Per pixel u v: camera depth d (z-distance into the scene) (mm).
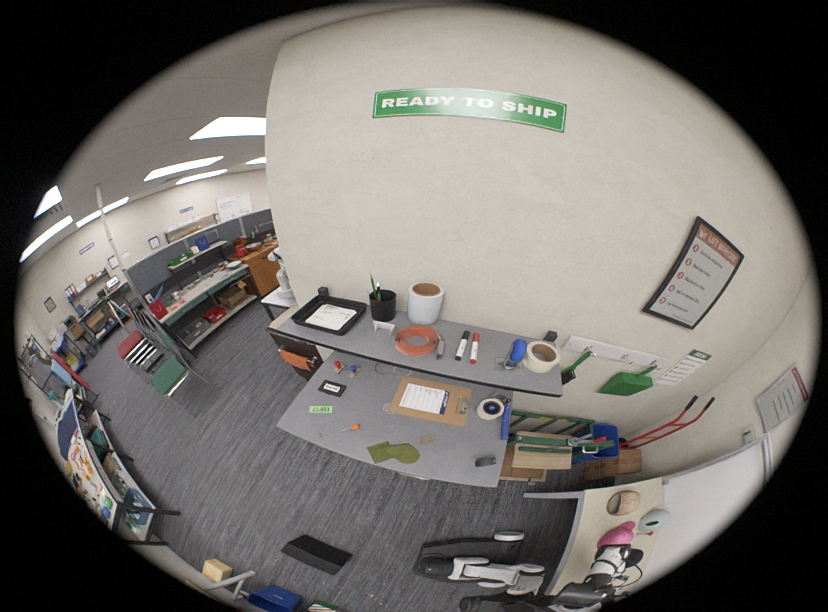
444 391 974
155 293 1449
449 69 182
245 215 2332
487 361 608
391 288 780
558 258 529
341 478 1179
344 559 509
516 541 633
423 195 506
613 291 533
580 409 1069
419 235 602
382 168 466
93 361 1112
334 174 499
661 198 274
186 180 2200
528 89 190
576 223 439
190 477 776
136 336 1121
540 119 256
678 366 605
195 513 484
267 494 926
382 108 313
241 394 1632
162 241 2723
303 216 633
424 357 610
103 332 1469
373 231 626
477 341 652
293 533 683
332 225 640
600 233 431
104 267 1400
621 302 546
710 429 433
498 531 816
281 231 700
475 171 422
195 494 657
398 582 399
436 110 302
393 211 562
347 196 551
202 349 1983
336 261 750
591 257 490
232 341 2162
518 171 390
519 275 608
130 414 942
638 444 1046
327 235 674
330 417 822
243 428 1359
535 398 1078
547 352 615
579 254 498
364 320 723
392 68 191
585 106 175
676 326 503
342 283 824
